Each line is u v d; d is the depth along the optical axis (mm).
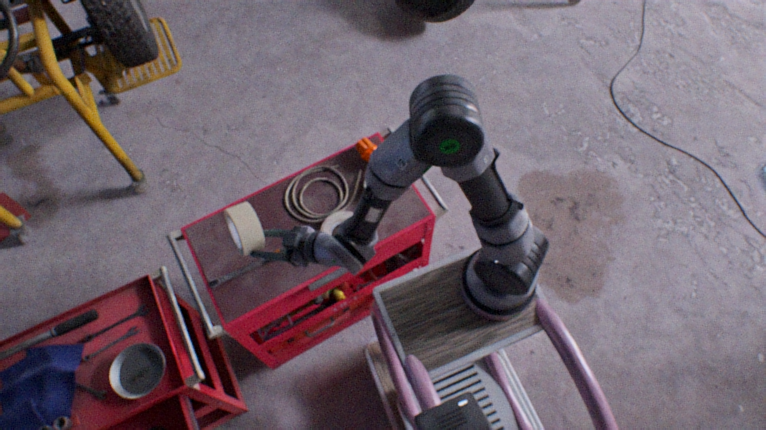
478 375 1914
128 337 1522
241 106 2801
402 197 1665
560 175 2577
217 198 2563
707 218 2460
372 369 2009
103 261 2432
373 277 1949
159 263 2422
